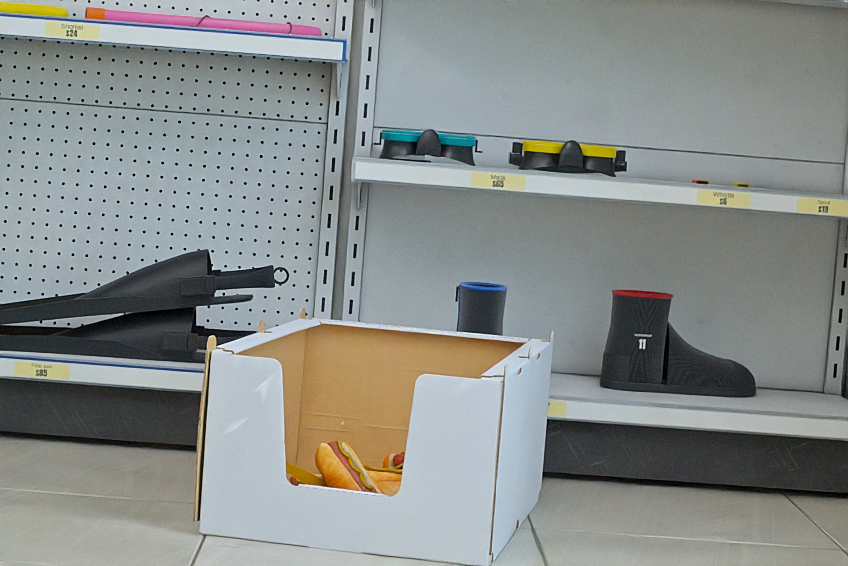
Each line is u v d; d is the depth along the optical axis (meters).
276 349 3.052
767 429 3.350
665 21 3.639
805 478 3.392
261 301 3.664
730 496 3.351
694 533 3.005
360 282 3.656
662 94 3.649
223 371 2.705
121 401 3.357
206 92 3.632
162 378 3.322
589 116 3.650
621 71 3.644
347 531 2.690
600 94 3.647
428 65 3.636
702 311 3.683
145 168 3.640
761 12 3.641
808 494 3.429
